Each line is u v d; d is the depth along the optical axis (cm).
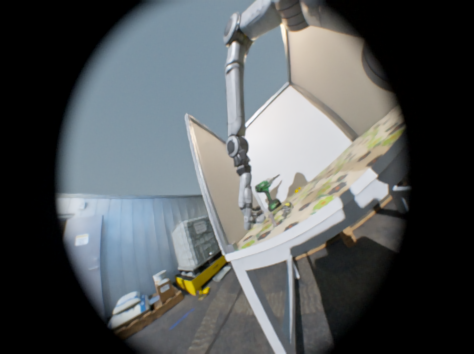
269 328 16.3
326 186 24.2
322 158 62.6
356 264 28.6
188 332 42.2
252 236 34.6
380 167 7.8
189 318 59.3
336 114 52.0
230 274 134.2
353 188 11.5
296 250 18.0
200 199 393.5
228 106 29.0
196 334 40.0
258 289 23.7
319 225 15.8
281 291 56.5
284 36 39.9
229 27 16.3
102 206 111.8
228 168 80.3
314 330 18.2
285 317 24.7
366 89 20.3
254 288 23.0
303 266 66.4
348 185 12.8
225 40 20.0
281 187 83.8
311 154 68.8
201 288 115.5
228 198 54.1
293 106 79.6
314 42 28.7
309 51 36.3
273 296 56.1
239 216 52.4
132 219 159.7
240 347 26.0
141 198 203.3
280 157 86.6
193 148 50.9
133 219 162.3
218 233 32.7
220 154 83.8
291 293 35.5
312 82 54.8
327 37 20.5
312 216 16.4
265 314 18.4
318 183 36.8
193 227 183.5
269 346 21.8
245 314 50.5
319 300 30.3
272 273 86.4
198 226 194.4
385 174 7.3
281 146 86.6
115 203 139.9
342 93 36.5
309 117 69.8
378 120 21.5
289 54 52.0
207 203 37.4
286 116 84.3
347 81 28.2
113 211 129.5
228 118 30.1
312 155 68.2
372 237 29.6
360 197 10.8
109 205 126.2
